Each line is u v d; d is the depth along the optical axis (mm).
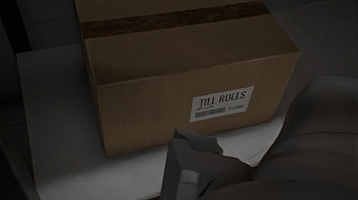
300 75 906
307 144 68
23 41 871
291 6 1217
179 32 661
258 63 636
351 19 1079
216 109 699
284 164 64
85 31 641
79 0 700
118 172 687
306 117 77
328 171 60
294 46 657
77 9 682
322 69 926
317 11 1096
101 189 662
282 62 655
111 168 692
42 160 693
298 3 1219
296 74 907
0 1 785
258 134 773
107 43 625
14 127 1016
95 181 672
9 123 1023
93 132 744
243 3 737
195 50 631
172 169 111
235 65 621
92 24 655
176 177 102
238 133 770
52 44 990
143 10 696
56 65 864
